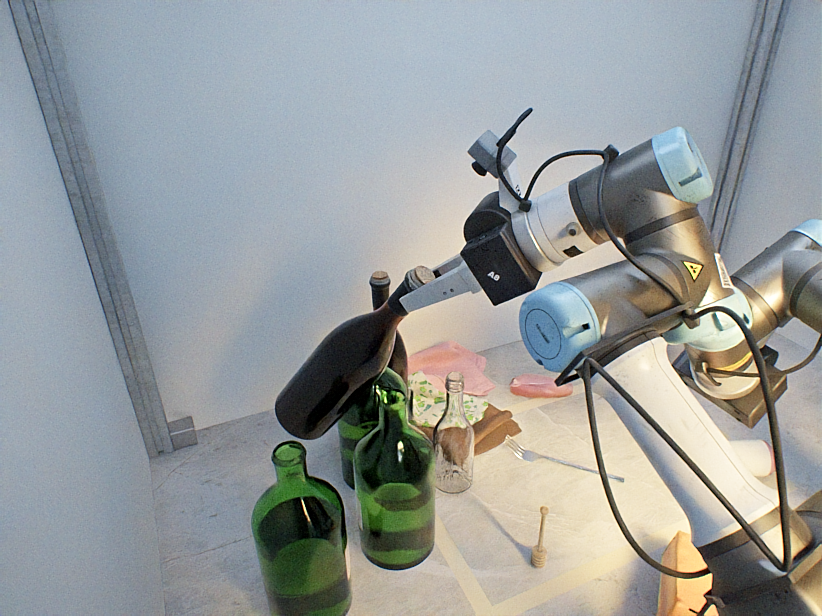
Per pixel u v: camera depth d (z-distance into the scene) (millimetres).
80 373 593
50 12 706
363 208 1030
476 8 955
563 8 1017
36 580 327
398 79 954
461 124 1035
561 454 1028
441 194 1081
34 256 511
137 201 875
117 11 764
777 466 314
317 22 867
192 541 883
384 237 1072
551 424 1093
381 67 934
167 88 826
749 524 358
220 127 877
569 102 1106
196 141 872
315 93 911
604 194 495
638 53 1120
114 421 740
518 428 1077
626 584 815
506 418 1084
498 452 1033
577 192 511
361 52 912
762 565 348
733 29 1187
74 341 601
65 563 389
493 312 1261
